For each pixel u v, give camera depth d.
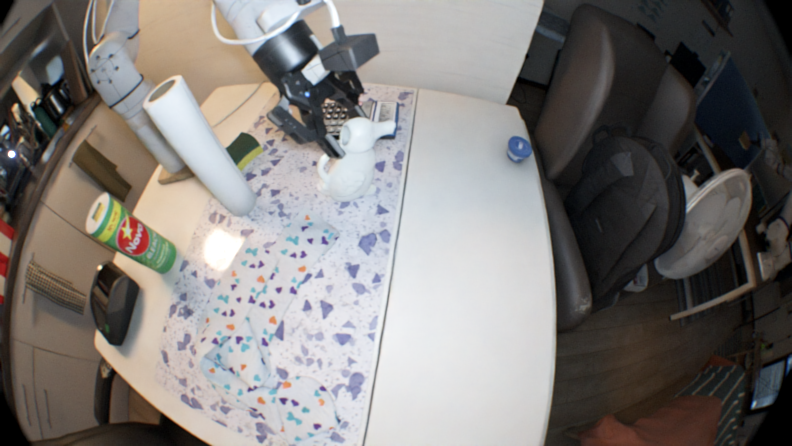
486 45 0.461
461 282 0.342
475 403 0.255
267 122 0.499
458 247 0.369
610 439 0.378
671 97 0.434
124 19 0.159
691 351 0.681
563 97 0.516
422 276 0.346
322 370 0.276
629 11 0.918
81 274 0.472
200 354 0.228
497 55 0.476
